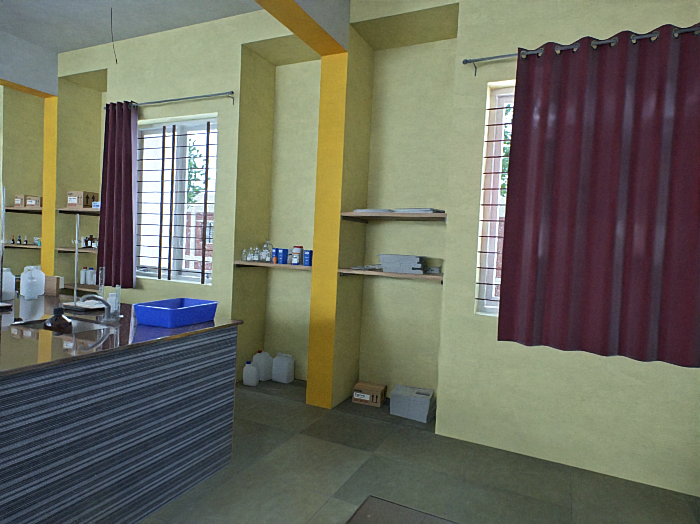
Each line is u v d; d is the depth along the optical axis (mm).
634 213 2789
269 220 4727
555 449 3049
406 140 4062
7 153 5927
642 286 2713
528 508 2485
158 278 4715
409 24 3666
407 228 4064
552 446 3057
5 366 1667
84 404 1914
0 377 1625
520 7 3124
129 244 4726
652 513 2511
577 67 2867
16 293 3523
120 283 4702
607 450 2917
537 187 2948
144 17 4344
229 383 2748
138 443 2174
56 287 3446
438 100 3932
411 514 1114
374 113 4197
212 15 4229
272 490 2532
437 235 3944
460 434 3325
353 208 3971
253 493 2495
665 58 2652
